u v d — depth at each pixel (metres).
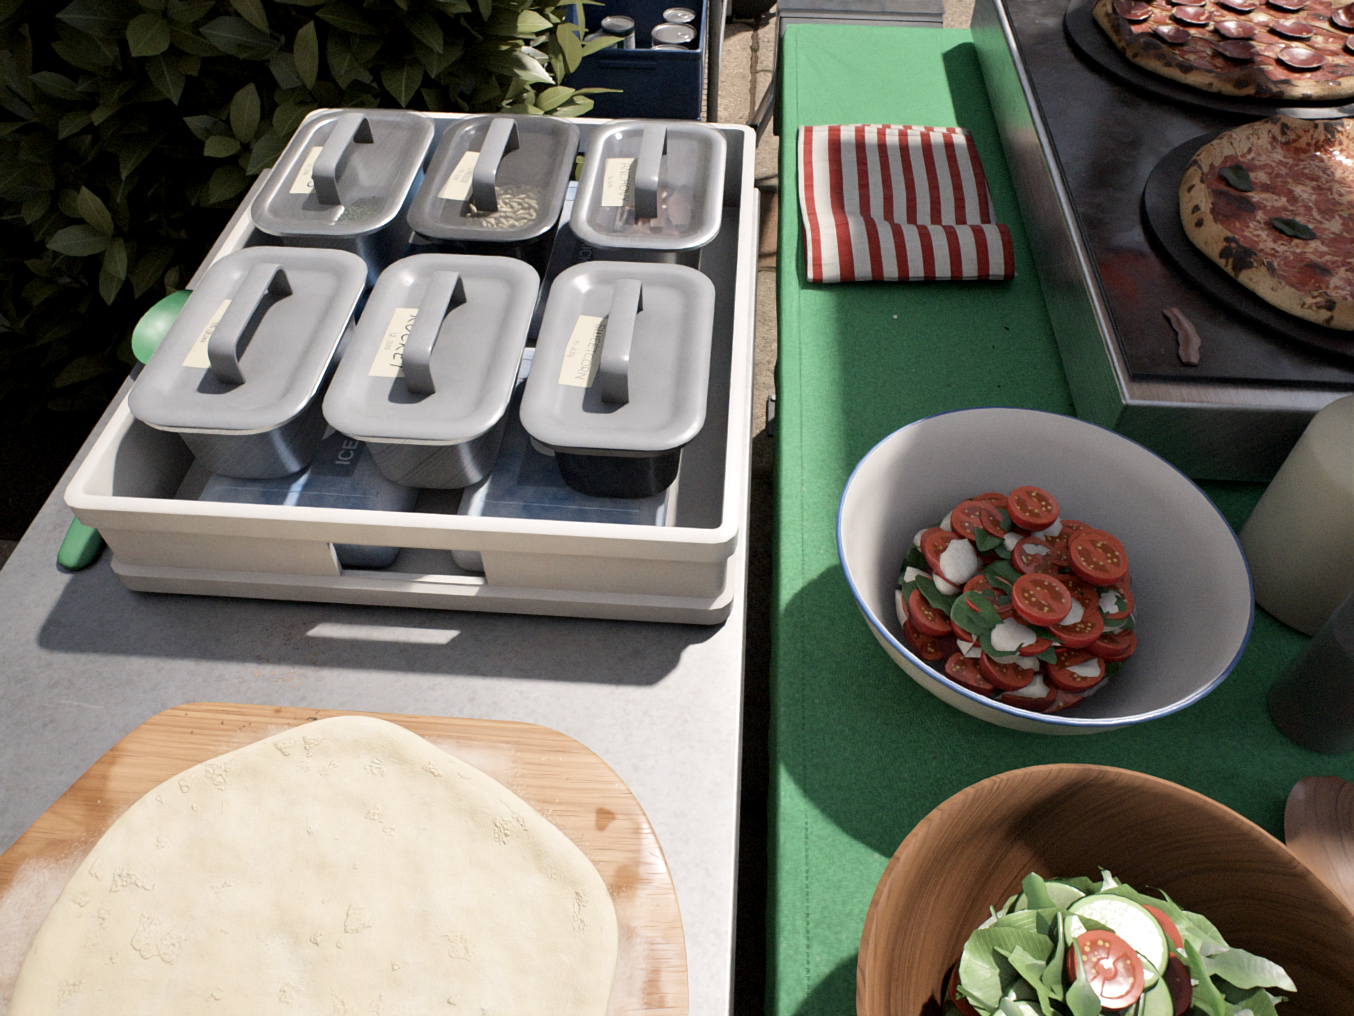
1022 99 0.899
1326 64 0.892
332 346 0.615
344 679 0.586
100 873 0.491
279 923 0.479
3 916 0.484
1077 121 0.850
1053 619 0.516
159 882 0.492
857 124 1.006
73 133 1.220
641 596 0.595
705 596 0.592
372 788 0.526
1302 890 0.425
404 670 0.590
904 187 0.925
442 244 0.699
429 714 0.571
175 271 1.555
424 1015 0.454
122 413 0.611
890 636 0.504
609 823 0.518
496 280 0.669
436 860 0.501
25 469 1.706
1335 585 0.569
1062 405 0.742
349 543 0.577
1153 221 0.738
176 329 0.625
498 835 0.509
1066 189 0.789
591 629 0.610
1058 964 0.407
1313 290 0.654
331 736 0.541
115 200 1.325
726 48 2.783
